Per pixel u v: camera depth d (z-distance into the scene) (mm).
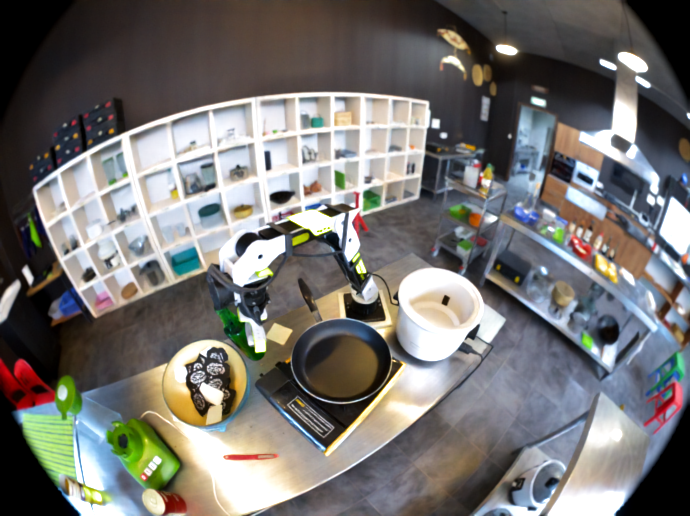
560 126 3092
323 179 2866
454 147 4379
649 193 1750
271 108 2152
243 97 1919
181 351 596
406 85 2952
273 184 2639
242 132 2111
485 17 2267
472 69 3532
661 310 986
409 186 3893
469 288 715
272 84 2011
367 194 3598
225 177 2246
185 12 984
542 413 998
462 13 2430
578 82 2401
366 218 3229
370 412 582
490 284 2162
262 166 2147
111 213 1441
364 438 514
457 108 3854
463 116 4080
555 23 1273
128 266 1650
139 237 1833
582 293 1918
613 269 1003
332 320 677
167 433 423
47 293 1034
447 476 827
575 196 2228
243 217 2315
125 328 1505
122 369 1164
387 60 2554
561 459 631
